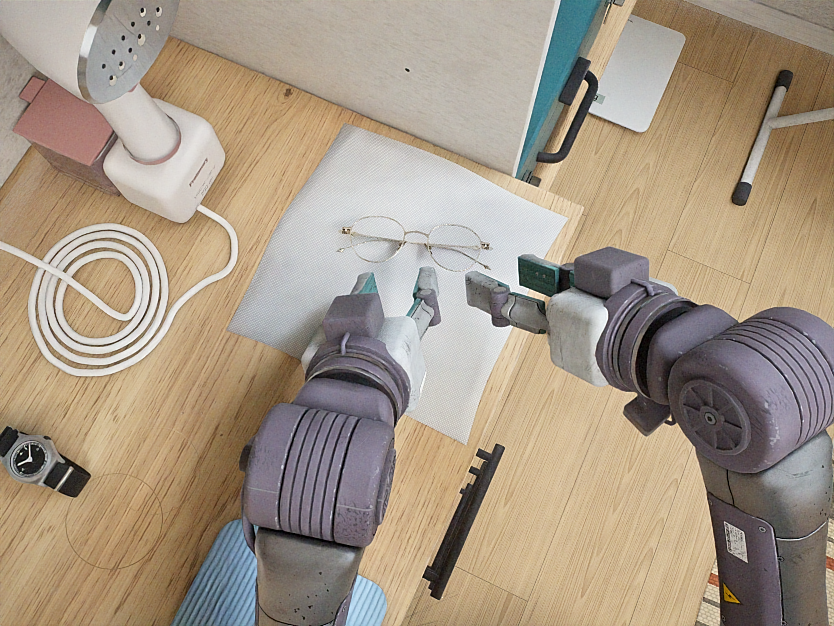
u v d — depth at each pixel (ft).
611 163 5.758
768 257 5.525
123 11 1.509
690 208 5.644
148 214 2.332
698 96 5.934
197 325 2.224
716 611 4.782
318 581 1.327
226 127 2.424
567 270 1.812
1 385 2.171
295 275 2.268
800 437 1.219
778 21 5.986
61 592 2.002
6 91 2.238
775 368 1.199
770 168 5.744
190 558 2.027
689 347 1.357
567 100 3.490
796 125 5.855
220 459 2.106
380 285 2.258
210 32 2.412
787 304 5.416
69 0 1.461
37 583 2.009
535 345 5.327
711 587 4.828
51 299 2.234
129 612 1.987
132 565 2.022
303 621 1.340
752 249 5.544
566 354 1.569
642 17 6.159
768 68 6.011
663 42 5.993
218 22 2.334
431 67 2.051
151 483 2.087
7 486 2.085
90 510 2.065
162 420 2.140
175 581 2.010
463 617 4.790
